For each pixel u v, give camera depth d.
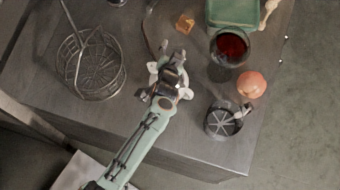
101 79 1.096
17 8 0.785
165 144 1.080
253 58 1.178
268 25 1.212
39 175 1.721
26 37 0.945
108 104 1.082
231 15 1.091
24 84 1.021
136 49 1.131
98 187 0.574
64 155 1.758
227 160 1.095
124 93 1.096
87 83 1.087
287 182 1.880
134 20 1.151
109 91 1.086
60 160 1.750
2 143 1.728
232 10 1.096
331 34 2.107
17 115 1.134
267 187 1.861
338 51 2.089
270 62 1.183
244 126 1.125
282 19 1.224
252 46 1.187
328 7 2.145
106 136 1.201
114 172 0.605
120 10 1.153
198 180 1.821
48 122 1.328
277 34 1.209
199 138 1.098
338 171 1.931
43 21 1.012
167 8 1.176
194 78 1.136
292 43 2.058
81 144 1.781
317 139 1.954
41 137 1.504
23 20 0.794
